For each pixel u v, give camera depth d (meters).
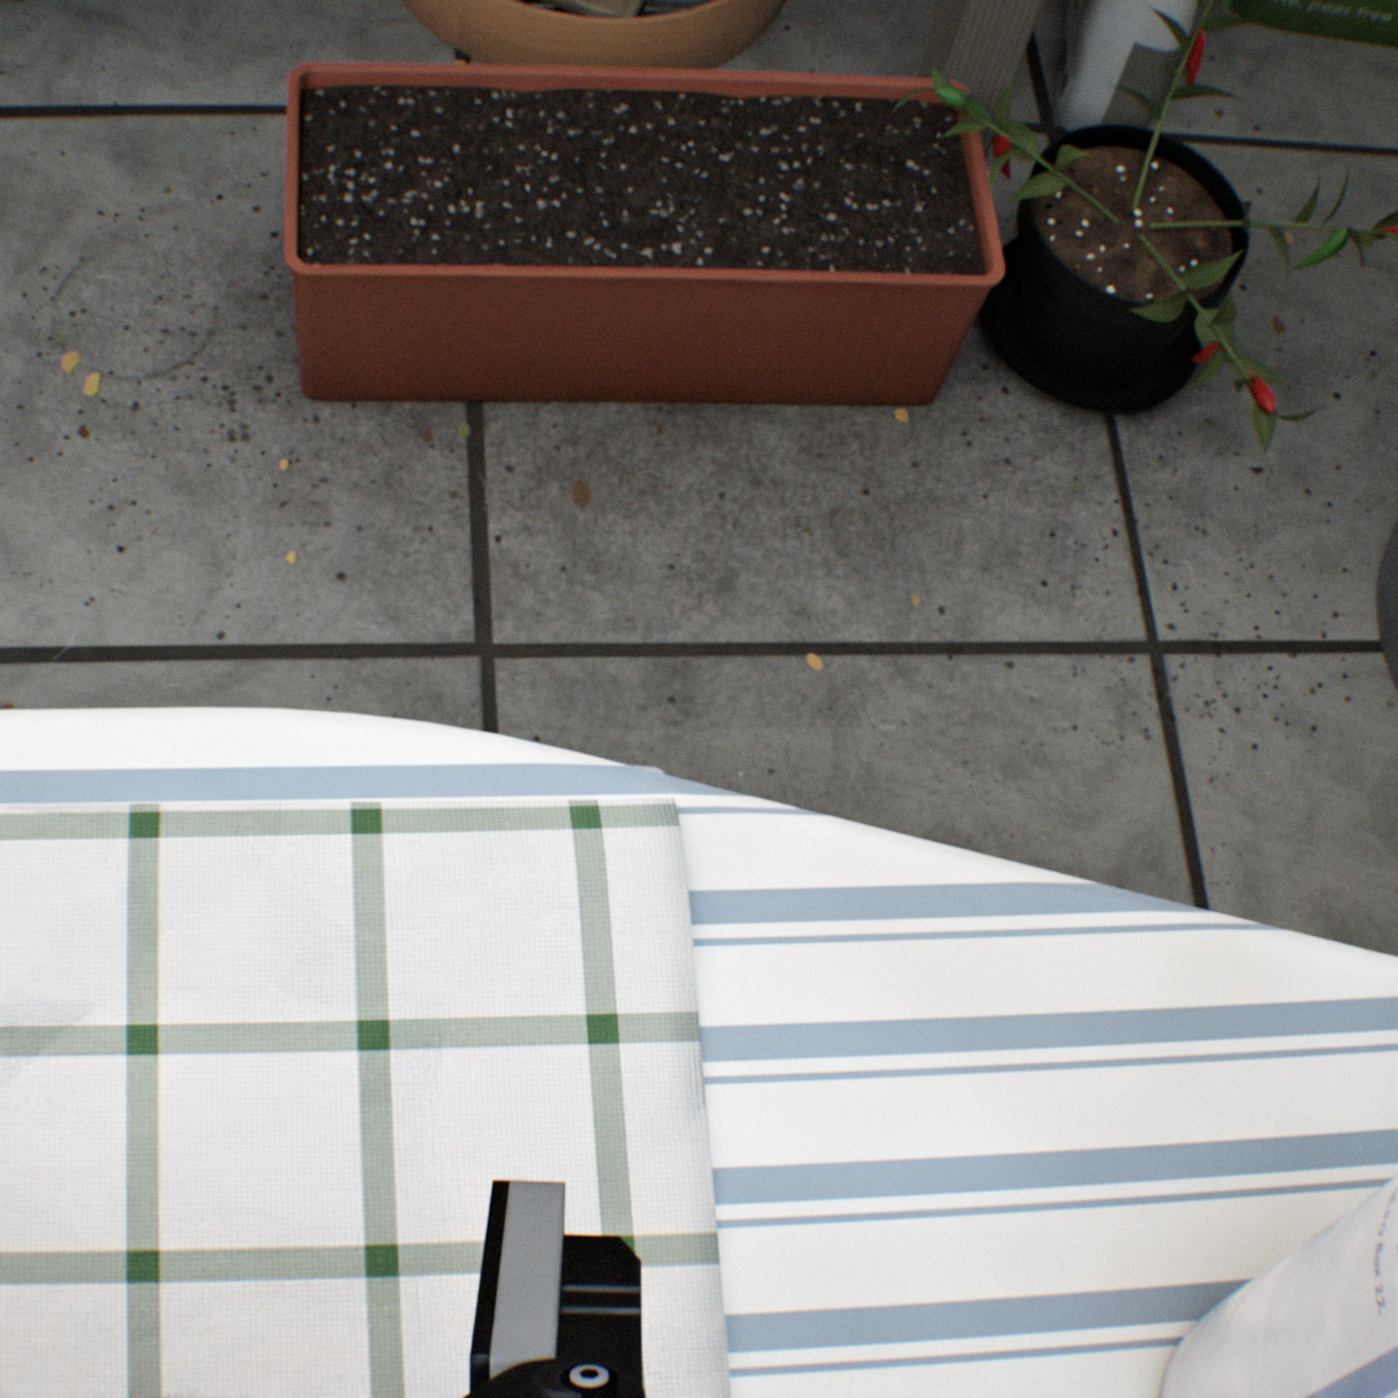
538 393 1.637
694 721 1.559
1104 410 1.699
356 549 1.582
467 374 1.608
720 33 1.778
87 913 0.517
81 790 0.533
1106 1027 0.540
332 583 1.568
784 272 1.530
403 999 0.519
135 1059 0.506
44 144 1.701
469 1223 0.499
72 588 1.541
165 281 1.659
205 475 1.592
